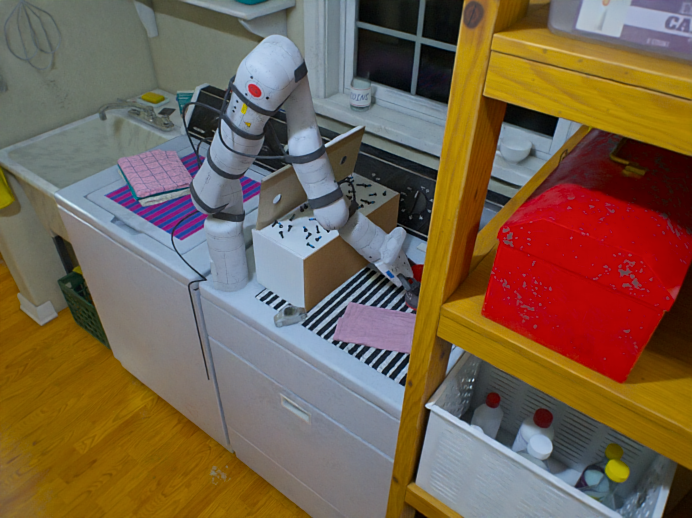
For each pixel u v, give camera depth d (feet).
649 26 1.660
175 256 5.035
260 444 5.818
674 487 3.423
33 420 7.090
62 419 7.113
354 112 6.162
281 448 5.519
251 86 2.937
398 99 6.120
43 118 7.176
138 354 6.799
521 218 2.197
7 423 7.047
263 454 5.943
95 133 7.653
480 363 3.786
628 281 1.990
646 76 1.577
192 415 6.723
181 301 5.178
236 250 4.444
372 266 4.997
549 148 5.339
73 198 5.718
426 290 2.590
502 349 2.492
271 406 5.144
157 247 5.130
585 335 2.232
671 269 1.987
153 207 5.608
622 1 1.669
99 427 7.036
